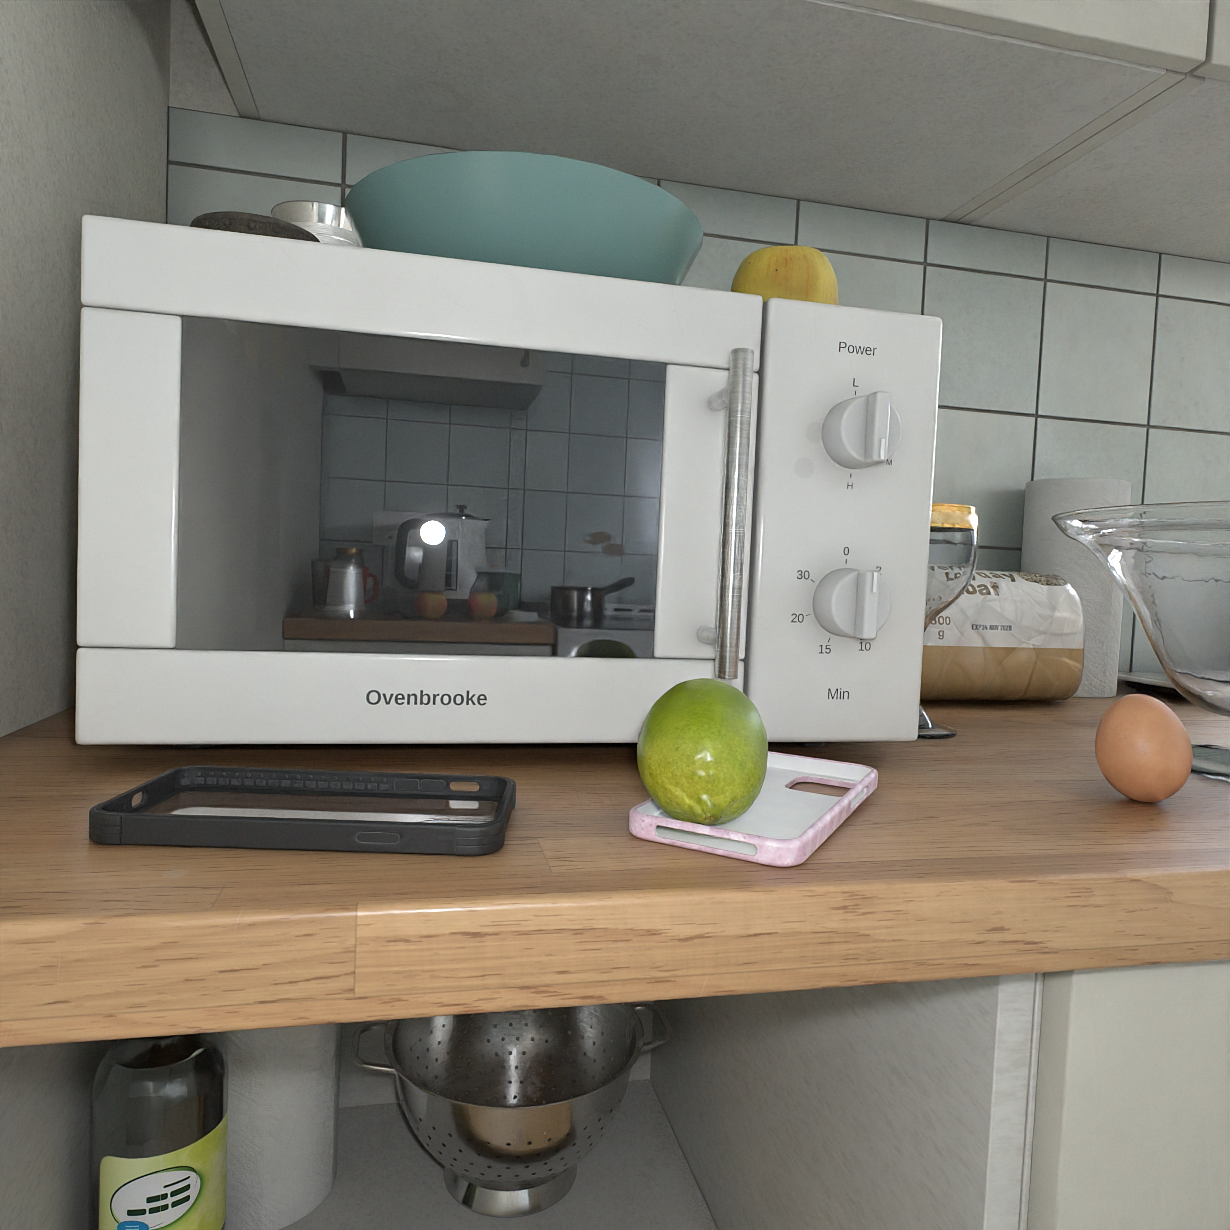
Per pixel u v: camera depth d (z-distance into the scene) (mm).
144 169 722
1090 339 1003
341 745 513
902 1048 447
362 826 325
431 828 326
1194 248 1003
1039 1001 381
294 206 649
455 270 448
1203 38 651
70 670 598
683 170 863
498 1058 825
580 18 632
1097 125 747
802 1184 552
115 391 416
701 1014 747
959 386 969
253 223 490
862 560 508
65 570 584
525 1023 861
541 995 289
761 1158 615
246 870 303
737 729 355
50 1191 544
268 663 438
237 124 792
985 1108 383
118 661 423
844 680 510
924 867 338
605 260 539
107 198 640
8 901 269
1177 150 783
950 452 971
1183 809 446
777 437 492
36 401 532
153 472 422
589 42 660
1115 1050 370
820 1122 531
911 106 730
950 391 967
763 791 432
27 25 504
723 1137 688
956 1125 402
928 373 510
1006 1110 380
